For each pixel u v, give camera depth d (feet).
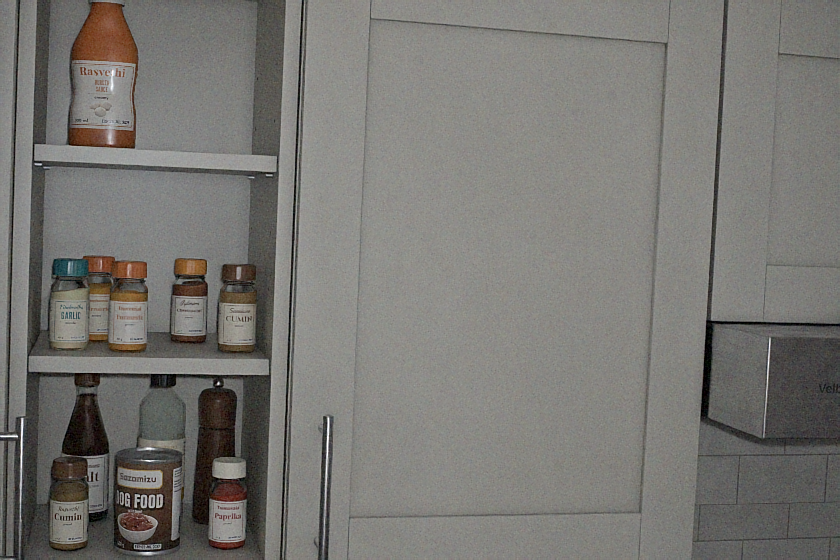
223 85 5.398
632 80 4.822
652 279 4.898
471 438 4.764
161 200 5.368
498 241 4.736
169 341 5.062
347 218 4.564
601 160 4.814
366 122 4.583
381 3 4.540
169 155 4.498
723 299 4.950
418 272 4.669
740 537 6.197
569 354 4.837
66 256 5.288
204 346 4.947
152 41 5.313
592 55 4.776
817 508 6.291
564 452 4.860
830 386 4.572
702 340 4.940
